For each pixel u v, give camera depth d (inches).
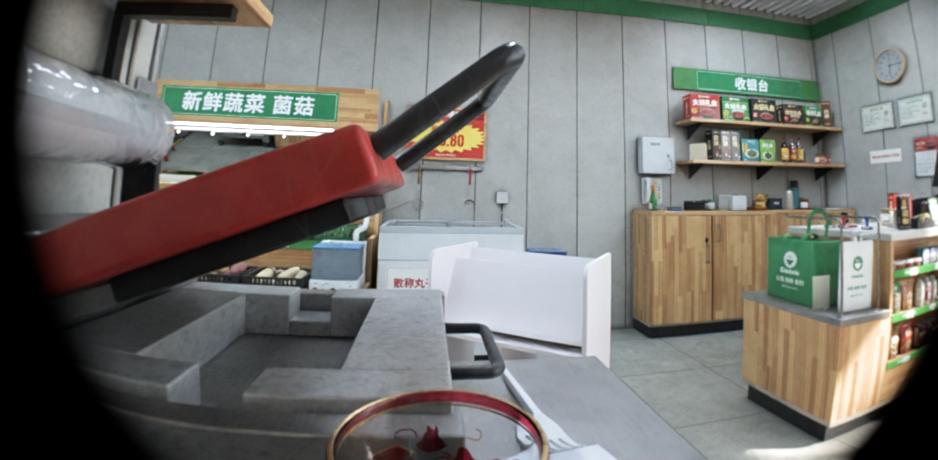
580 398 16.47
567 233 129.51
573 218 130.47
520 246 103.09
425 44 131.06
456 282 75.07
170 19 18.01
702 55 146.02
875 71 126.81
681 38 145.63
